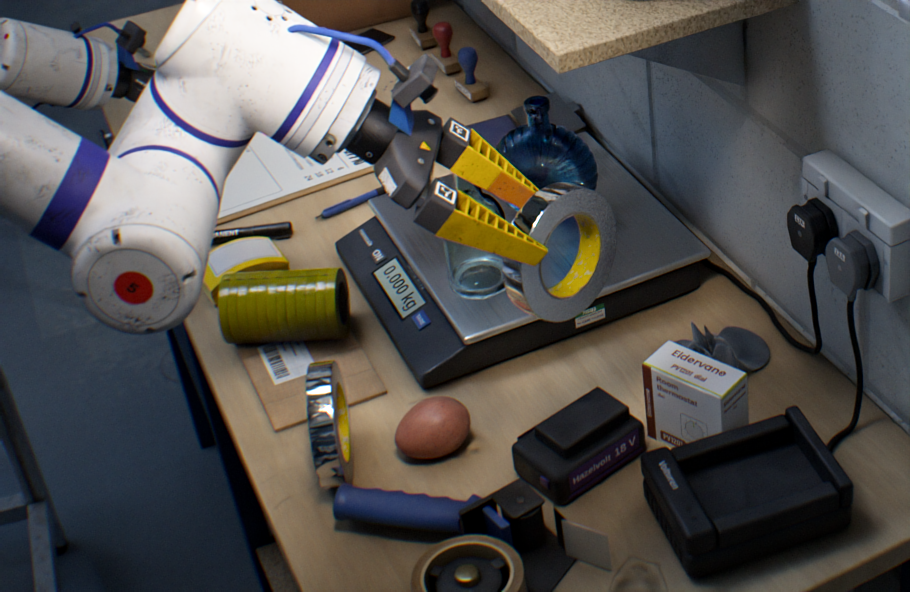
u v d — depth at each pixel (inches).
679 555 49.49
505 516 50.08
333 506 50.99
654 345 61.55
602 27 52.10
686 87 66.53
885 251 51.70
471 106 81.11
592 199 51.01
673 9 53.24
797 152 59.02
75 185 40.45
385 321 62.07
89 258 39.88
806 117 57.42
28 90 69.55
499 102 81.43
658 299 63.76
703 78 65.04
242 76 44.58
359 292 65.46
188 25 43.91
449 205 46.25
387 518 50.67
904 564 54.19
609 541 51.19
